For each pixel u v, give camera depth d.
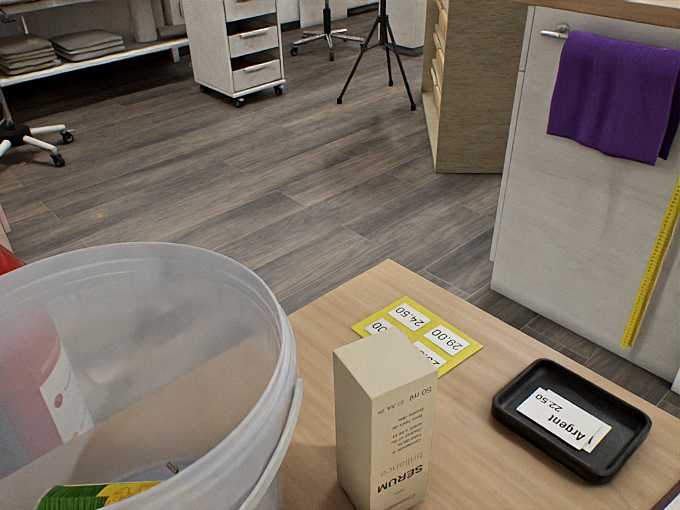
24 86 3.549
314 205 2.383
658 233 1.373
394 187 2.495
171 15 3.878
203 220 2.304
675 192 1.306
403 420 0.354
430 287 0.622
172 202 2.427
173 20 4.012
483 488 0.427
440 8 2.856
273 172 2.633
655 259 1.404
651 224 1.431
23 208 2.410
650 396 1.532
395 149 2.807
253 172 2.637
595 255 1.580
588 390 0.490
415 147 2.821
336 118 3.142
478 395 0.499
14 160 2.791
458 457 0.449
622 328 1.610
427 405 0.358
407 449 0.373
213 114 3.225
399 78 3.661
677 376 1.513
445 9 2.705
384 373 0.344
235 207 2.383
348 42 4.358
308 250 2.118
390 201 2.398
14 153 2.856
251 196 2.456
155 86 3.628
